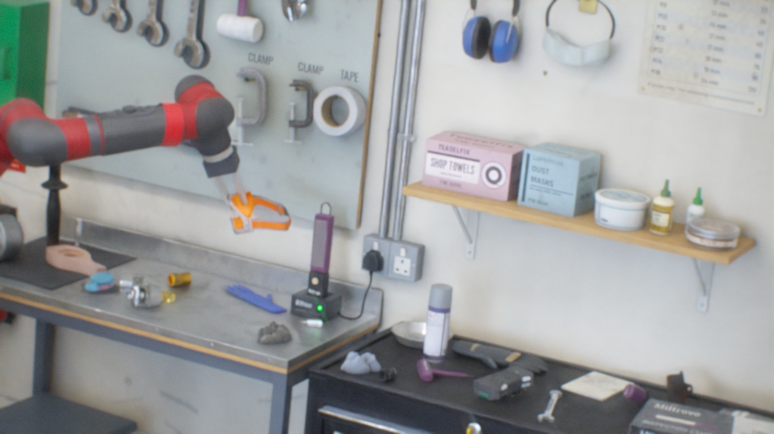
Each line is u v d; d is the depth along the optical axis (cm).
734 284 437.3
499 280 463.8
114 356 519.6
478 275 466.0
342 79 469.0
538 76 449.5
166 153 495.8
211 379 506.7
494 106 456.0
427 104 463.7
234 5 478.7
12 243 484.7
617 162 444.7
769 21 422.2
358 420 425.1
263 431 502.3
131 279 486.2
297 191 480.4
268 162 482.6
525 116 452.9
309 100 469.5
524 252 459.4
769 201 430.0
